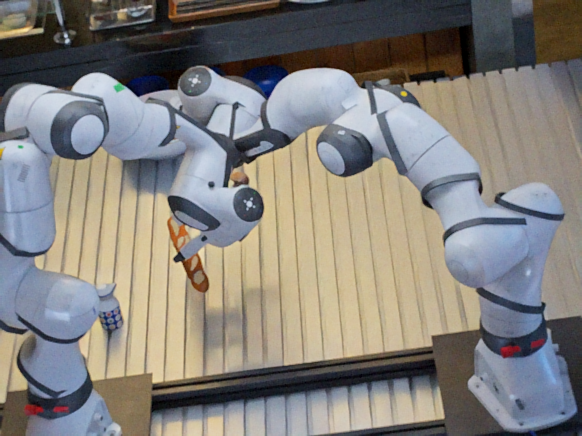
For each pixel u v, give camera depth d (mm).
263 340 3364
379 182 3734
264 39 4082
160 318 3452
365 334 3332
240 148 3210
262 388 3203
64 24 4081
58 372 2975
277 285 3484
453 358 3147
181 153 3875
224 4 4106
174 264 3598
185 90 3277
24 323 2900
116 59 4094
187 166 3135
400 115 2904
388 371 3189
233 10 4070
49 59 4085
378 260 3503
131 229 3729
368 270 3480
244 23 4053
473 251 2798
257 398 3206
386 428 3028
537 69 4022
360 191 3717
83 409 3035
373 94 3016
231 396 3205
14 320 2911
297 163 3845
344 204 3685
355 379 3190
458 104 3963
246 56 4108
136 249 3684
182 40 4072
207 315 3456
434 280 3422
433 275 3436
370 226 3625
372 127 2952
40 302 2869
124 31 4092
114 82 2907
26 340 3010
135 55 4091
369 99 3001
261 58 4336
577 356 3100
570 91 3922
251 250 3598
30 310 2880
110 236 3719
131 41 4067
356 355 3204
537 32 5543
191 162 3135
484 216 2830
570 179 3636
